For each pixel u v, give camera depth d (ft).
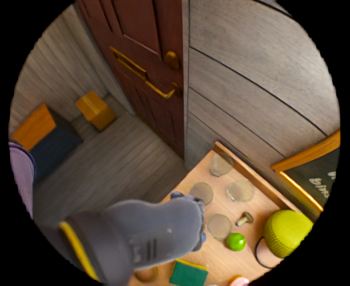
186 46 1.011
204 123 1.658
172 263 1.331
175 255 0.382
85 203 4.399
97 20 2.042
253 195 1.556
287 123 0.819
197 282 1.157
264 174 1.412
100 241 0.239
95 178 4.734
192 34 0.896
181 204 0.412
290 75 0.623
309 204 1.115
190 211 0.411
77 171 4.872
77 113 5.726
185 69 1.214
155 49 1.512
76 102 5.133
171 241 0.361
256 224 1.427
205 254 1.348
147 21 1.263
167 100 2.260
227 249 1.351
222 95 1.104
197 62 1.053
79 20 2.397
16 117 3.861
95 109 4.914
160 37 1.305
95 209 4.310
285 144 0.939
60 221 4.166
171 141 4.158
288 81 0.651
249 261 1.275
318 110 0.614
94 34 2.639
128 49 2.005
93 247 0.224
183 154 4.160
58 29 3.357
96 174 4.791
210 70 1.014
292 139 0.864
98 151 5.146
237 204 1.531
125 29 1.655
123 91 4.351
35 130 3.940
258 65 0.719
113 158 4.997
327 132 0.635
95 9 1.814
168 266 1.320
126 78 3.124
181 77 1.530
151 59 1.731
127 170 4.787
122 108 5.881
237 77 0.881
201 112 1.525
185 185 1.658
